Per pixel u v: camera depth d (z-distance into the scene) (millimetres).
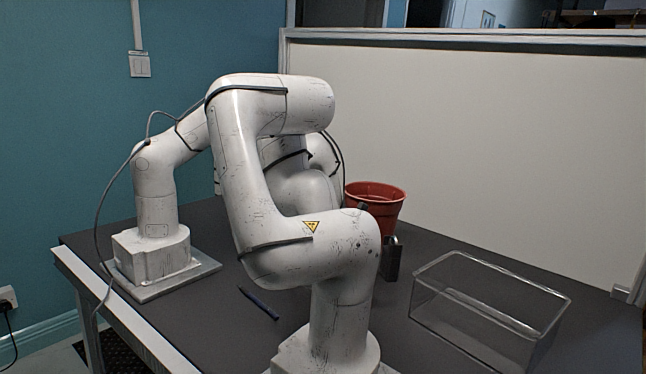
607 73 784
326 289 452
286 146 557
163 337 638
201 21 1769
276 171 558
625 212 817
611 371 630
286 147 557
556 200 897
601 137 815
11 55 1286
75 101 1468
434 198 1098
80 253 865
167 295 740
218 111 423
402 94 1089
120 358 1583
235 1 1875
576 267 902
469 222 1047
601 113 806
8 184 1378
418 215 1144
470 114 980
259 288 784
